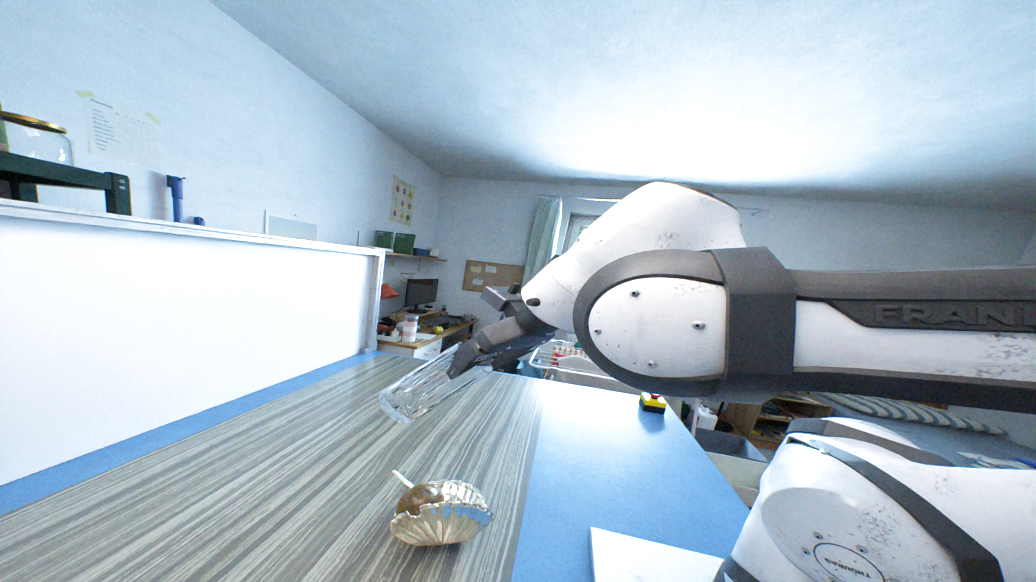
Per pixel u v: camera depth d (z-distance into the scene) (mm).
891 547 175
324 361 1078
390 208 2221
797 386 115
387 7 974
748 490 1214
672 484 648
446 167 2555
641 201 215
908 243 2237
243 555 401
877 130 1340
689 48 1002
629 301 137
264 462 574
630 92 1269
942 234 2189
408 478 575
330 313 1052
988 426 1960
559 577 421
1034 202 1917
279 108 1328
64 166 620
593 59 1102
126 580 358
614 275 150
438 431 745
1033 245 2078
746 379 117
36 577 351
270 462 576
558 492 586
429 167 2596
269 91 1274
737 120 1384
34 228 442
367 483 551
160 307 602
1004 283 87
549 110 1480
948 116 1194
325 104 1533
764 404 2453
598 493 595
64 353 496
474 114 1602
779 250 2408
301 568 393
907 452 249
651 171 2124
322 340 1045
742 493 1222
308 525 455
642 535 508
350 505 499
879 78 1039
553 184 2666
